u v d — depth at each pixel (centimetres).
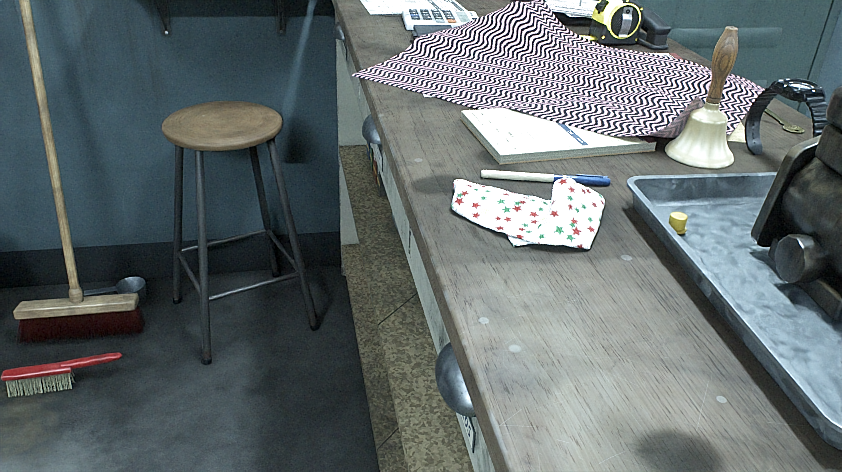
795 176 63.6
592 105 98.9
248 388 184.9
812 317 60.0
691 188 76.8
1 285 217.4
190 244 222.6
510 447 46.4
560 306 60.1
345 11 145.3
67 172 203.3
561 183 71.4
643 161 86.6
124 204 211.6
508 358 54.0
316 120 209.6
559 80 111.8
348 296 221.7
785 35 225.0
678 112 100.5
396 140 89.1
